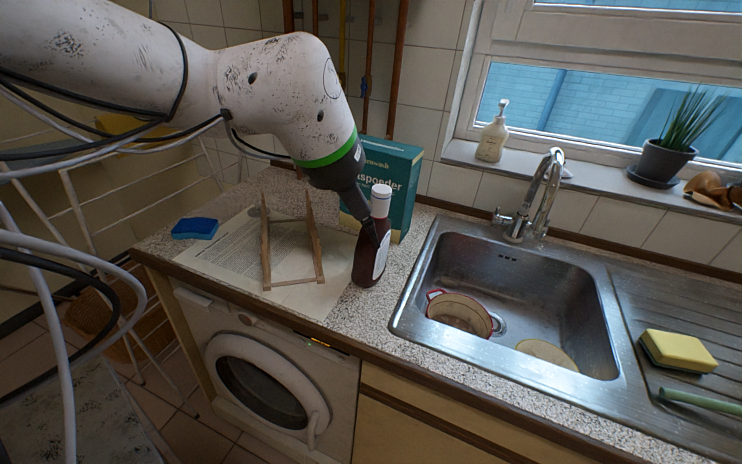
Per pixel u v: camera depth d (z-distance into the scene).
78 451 0.412
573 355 0.748
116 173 1.731
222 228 0.871
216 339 0.906
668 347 0.586
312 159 0.407
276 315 0.650
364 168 0.780
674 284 0.782
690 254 0.814
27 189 1.478
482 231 0.924
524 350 0.751
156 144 1.101
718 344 0.642
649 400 0.533
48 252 0.127
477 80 0.978
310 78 0.329
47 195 1.554
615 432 0.490
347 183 0.457
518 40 0.871
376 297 0.694
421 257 0.809
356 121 0.998
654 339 0.602
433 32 0.789
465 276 0.976
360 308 0.666
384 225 0.640
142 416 0.607
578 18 0.799
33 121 1.432
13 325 1.559
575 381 0.554
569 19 0.806
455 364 0.571
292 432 1.001
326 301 0.676
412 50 0.829
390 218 0.819
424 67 0.839
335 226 0.909
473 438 0.627
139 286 0.185
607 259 0.845
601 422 0.501
